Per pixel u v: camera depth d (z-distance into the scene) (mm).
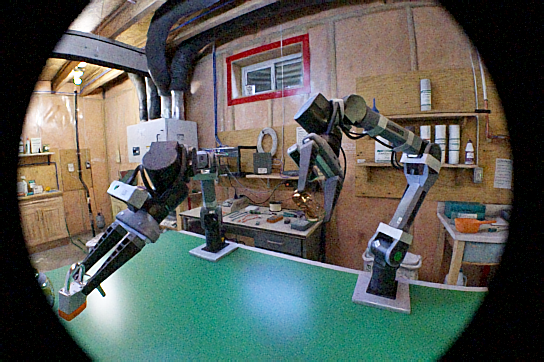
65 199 3267
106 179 3888
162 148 365
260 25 2008
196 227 2353
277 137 2034
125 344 420
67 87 3157
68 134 3257
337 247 1902
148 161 344
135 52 2021
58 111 3092
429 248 1522
